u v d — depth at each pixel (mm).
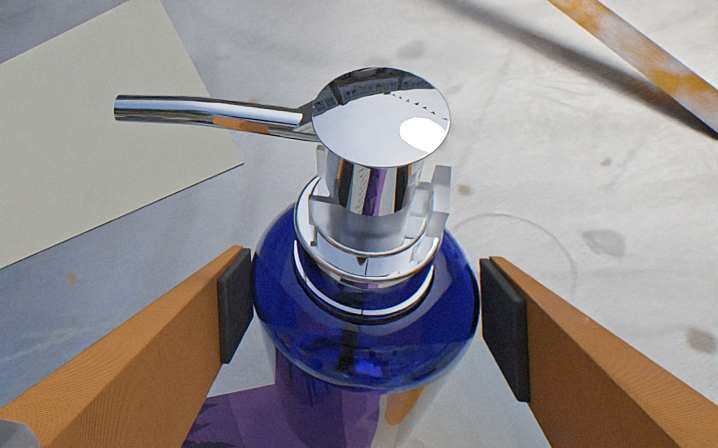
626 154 264
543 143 278
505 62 302
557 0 287
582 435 76
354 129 86
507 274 113
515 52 302
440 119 83
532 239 262
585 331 81
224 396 275
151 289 313
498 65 302
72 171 363
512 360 103
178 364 97
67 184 360
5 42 436
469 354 250
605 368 69
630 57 271
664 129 264
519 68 298
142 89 372
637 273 243
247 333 286
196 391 106
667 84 264
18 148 385
